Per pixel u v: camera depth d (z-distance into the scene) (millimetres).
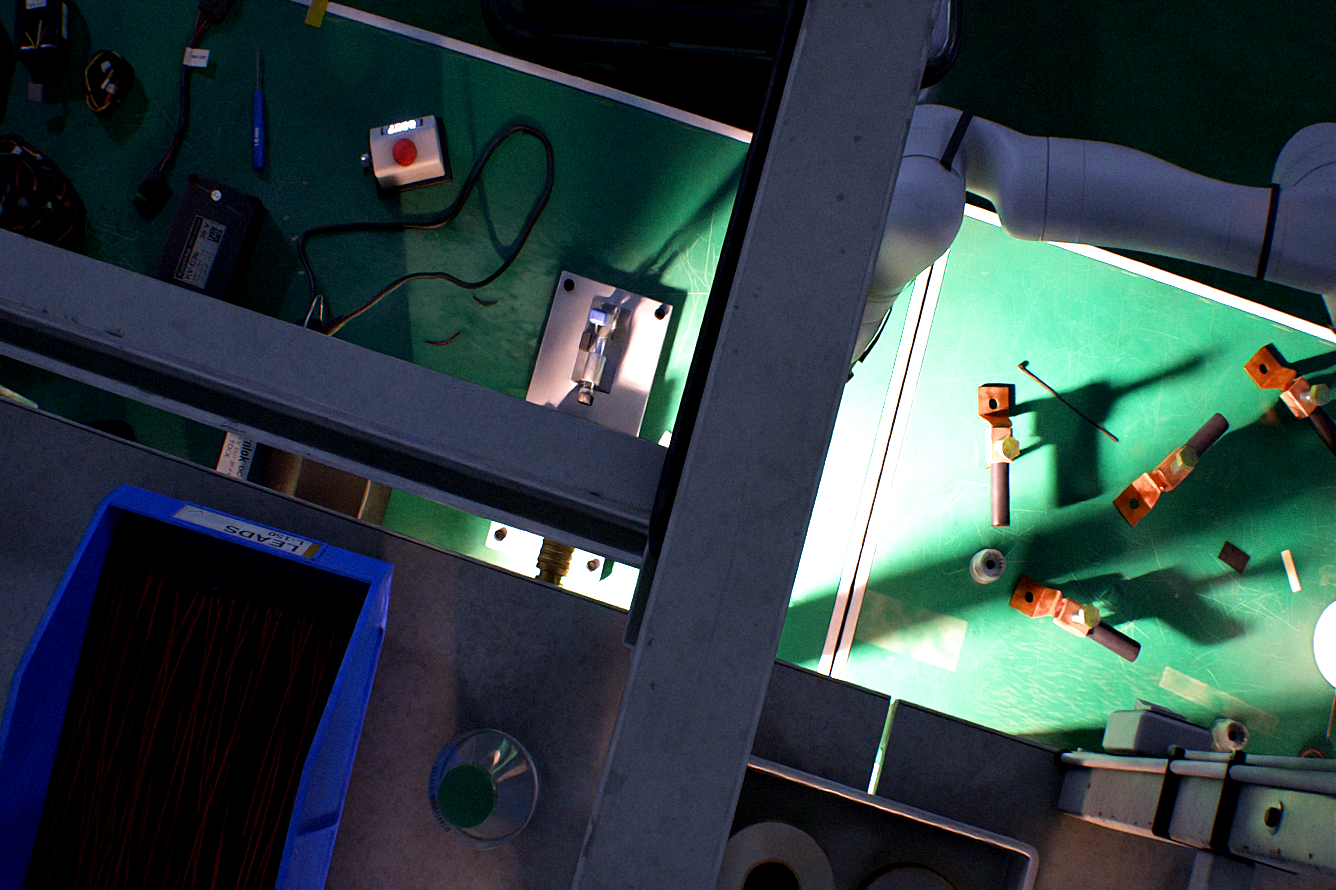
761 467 521
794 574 519
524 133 1750
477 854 1162
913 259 1250
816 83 536
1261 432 1723
